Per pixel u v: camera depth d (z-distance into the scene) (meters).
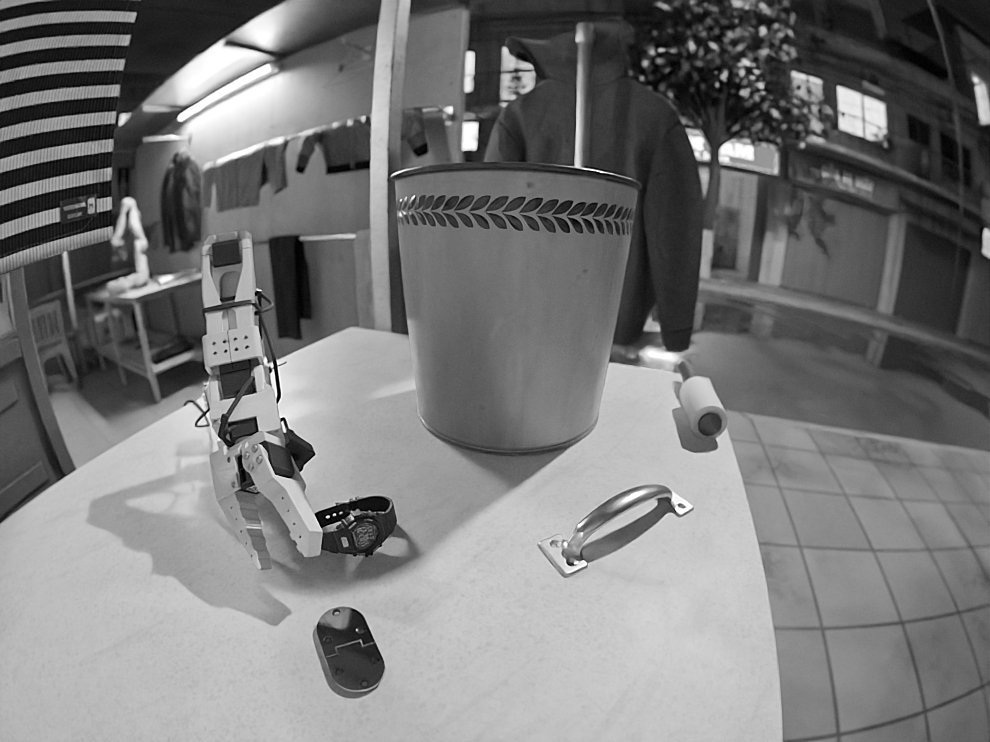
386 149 0.758
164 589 0.219
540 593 0.279
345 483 0.392
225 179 1.809
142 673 0.142
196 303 2.475
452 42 1.326
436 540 0.329
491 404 0.430
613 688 0.200
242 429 0.271
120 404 1.920
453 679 0.208
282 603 0.244
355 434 0.483
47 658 0.093
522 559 0.313
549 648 0.233
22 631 0.091
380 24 0.643
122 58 0.187
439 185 0.346
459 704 0.190
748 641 0.218
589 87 0.746
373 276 0.880
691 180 0.847
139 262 2.082
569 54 0.773
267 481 0.241
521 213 0.340
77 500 0.269
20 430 0.268
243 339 0.296
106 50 0.160
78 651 0.122
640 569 0.299
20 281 0.245
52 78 0.111
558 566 0.303
